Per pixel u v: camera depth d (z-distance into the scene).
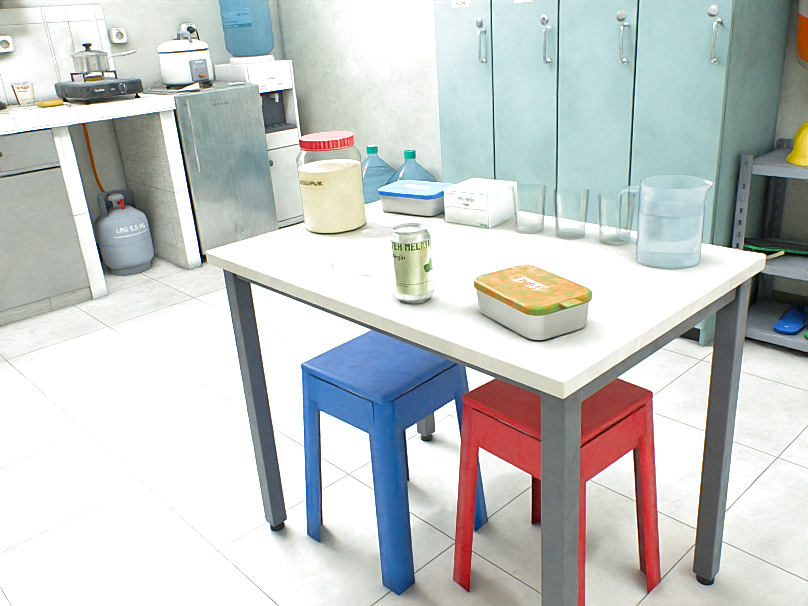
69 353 2.865
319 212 1.572
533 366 0.956
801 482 1.831
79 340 2.978
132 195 3.701
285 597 1.588
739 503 1.773
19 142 3.039
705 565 1.519
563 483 1.007
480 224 1.554
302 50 4.314
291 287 1.326
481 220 1.549
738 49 2.211
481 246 1.438
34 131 3.069
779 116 2.522
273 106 4.205
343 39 4.022
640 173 2.495
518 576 1.598
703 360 2.454
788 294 2.683
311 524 1.747
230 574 1.666
